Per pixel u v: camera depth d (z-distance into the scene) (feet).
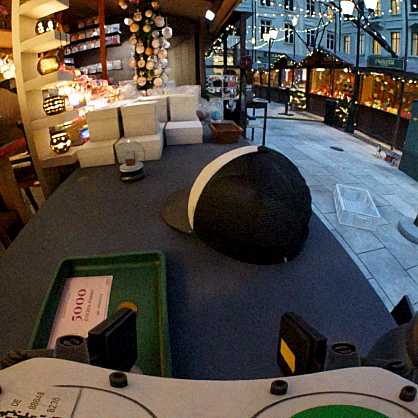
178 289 0.868
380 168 10.599
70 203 1.477
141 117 2.152
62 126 2.623
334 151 12.722
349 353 0.186
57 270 0.832
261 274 0.926
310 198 0.989
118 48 8.658
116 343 0.260
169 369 0.529
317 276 0.892
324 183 8.572
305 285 0.857
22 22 1.351
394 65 11.574
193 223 1.062
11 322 0.640
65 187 1.720
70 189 1.680
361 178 9.174
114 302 0.786
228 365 0.599
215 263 0.991
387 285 4.014
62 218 1.309
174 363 0.605
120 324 0.281
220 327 0.721
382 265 4.561
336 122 21.779
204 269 0.961
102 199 1.511
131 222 1.267
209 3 5.960
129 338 0.311
